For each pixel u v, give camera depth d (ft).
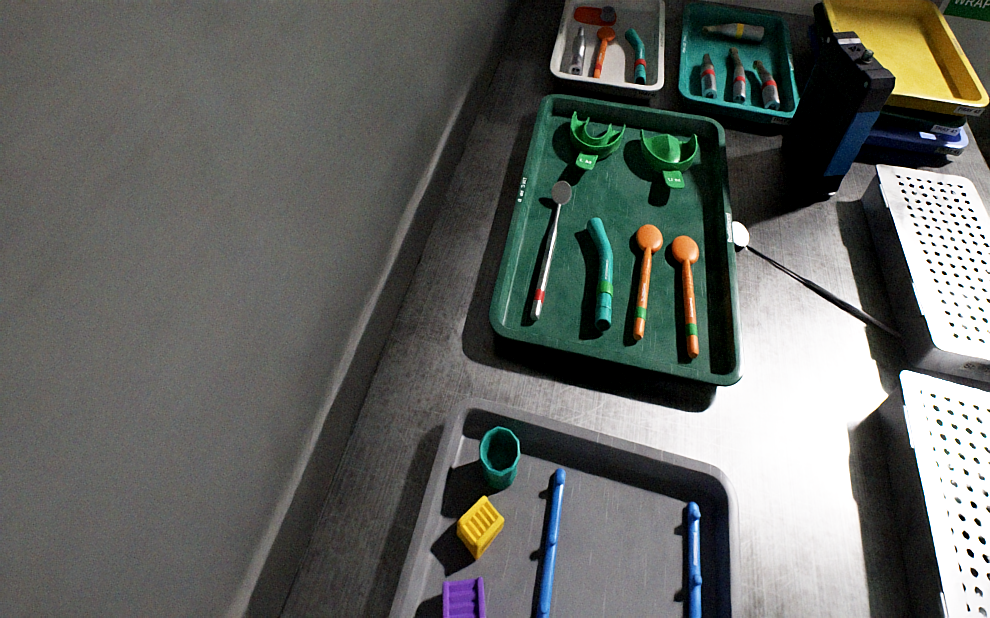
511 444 1.346
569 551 1.275
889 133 2.099
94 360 0.797
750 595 1.232
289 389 1.377
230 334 1.107
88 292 0.770
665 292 1.722
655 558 1.266
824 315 1.686
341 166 1.468
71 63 0.693
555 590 1.226
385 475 1.392
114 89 0.761
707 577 1.242
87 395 0.794
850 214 1.944
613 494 1.352
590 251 1.822
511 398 1.520
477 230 1.895
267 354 1.253
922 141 2.071
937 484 1.255
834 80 1.821
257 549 1.339
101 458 0.836
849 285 1.755
